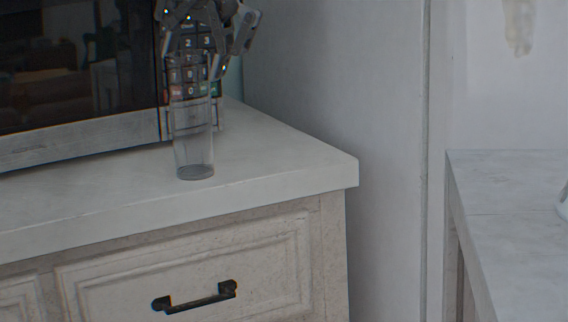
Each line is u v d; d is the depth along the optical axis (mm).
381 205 1164
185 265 956
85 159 1017
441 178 1026
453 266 990
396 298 1186
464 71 977
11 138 913
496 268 646
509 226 734
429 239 1081
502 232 720
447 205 959
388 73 1073
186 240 942
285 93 1367
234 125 1190
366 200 1199
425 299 1141
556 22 1025
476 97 999
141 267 913
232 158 1025
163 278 942
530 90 1039
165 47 899
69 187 906
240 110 1284
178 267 950
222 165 995
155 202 874
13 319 827
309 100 1292
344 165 1021
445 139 1002
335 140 1243
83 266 865
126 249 902
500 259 663
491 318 585
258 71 1450
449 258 986
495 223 741
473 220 747
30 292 826
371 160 1161
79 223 821
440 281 1080
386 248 1179
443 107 989
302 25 1261
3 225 782
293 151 1059
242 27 864
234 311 1018
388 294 1204
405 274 1149
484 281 625
